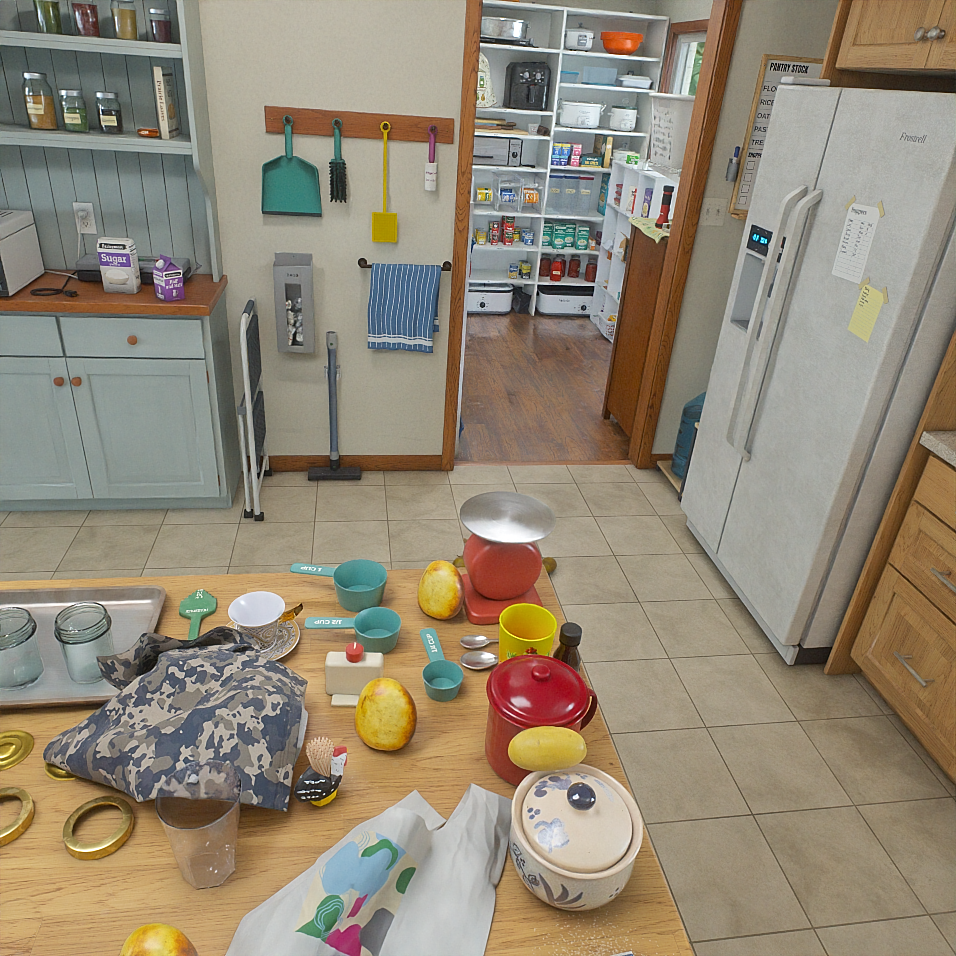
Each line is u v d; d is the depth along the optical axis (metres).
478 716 1.048
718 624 2.721
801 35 2.927
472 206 3.176
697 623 2.718
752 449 2.652
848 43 2.408
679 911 1.763
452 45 2.769
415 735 1.011
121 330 2.675
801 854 1.918
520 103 5.327
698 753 2.186
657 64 5.335
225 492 3.066
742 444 2.633
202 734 0.878
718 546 2.920
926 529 2.118
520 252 6.176
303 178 2.874
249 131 2.807
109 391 2.775
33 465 2.870
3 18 2.523
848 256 2.128
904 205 1.911
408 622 1.215
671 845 1.915
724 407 2.849
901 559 2.216
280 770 0.885
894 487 2.194
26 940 0.747
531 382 4.738
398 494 3.385
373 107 2.829
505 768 0.940
